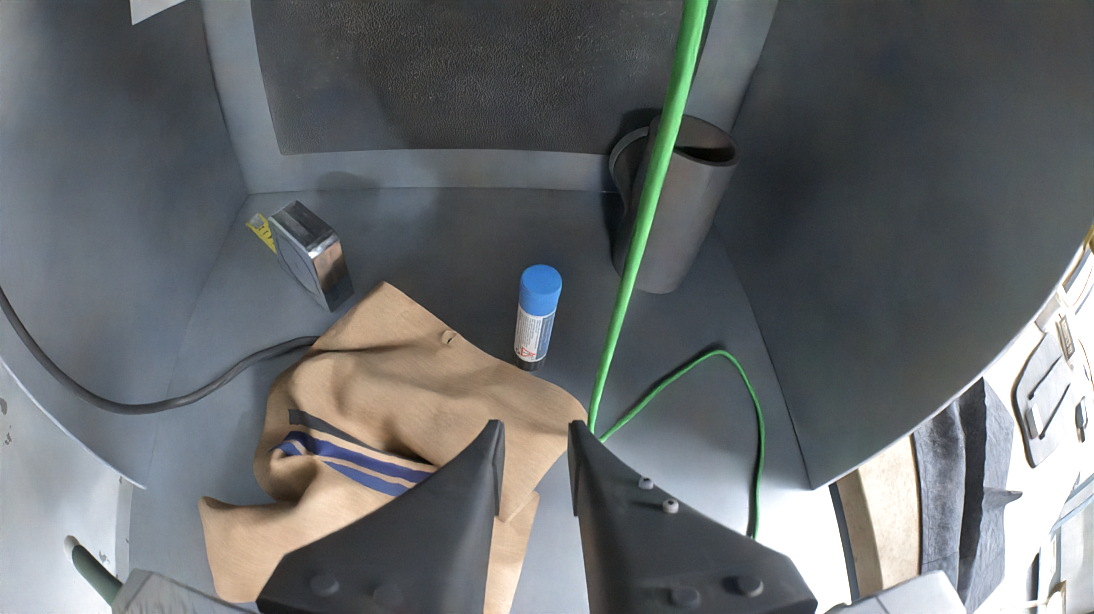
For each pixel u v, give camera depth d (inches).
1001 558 8.32
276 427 10.75
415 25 12.32
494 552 9.77
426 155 17.22
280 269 14.91
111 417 7.77
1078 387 15.67
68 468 6.63
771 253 14.86
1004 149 4.94
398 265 15.65
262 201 17.10
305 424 10.09
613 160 15.94
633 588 2.27
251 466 10.38
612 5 12.34
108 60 6.10
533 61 13.83
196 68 11.20
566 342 14.44
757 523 10.89
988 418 13.48
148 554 7.50
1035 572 25.44
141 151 9.12
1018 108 4.13
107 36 5.57
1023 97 3.85
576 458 4.19
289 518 7.59
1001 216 5.38
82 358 6.73
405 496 3.29
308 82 13.20
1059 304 16.38
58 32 3.10
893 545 10.25
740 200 16.86
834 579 9.74
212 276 14.28
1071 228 3.14
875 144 9.33
